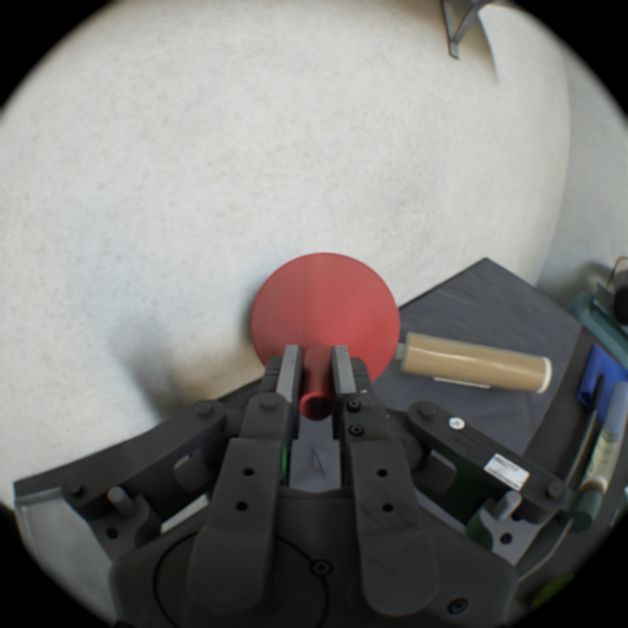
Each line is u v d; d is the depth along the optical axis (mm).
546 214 870
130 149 151
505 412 293
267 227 261
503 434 270
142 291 222
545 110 449
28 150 86
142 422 298
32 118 70
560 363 332
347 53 183
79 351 205
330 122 227
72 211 146
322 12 138
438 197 378
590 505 108
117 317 218
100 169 144
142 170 167
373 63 201
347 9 142
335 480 261
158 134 157
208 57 135
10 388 153
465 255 531
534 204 692
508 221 598
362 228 330
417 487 71
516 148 443
